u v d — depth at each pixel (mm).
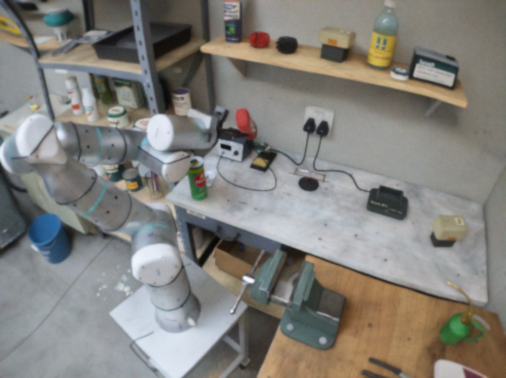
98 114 1455
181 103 1397
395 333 789
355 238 1088
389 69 988
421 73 909
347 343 774
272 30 1174
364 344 770
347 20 1044
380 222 1148
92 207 669
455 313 747
